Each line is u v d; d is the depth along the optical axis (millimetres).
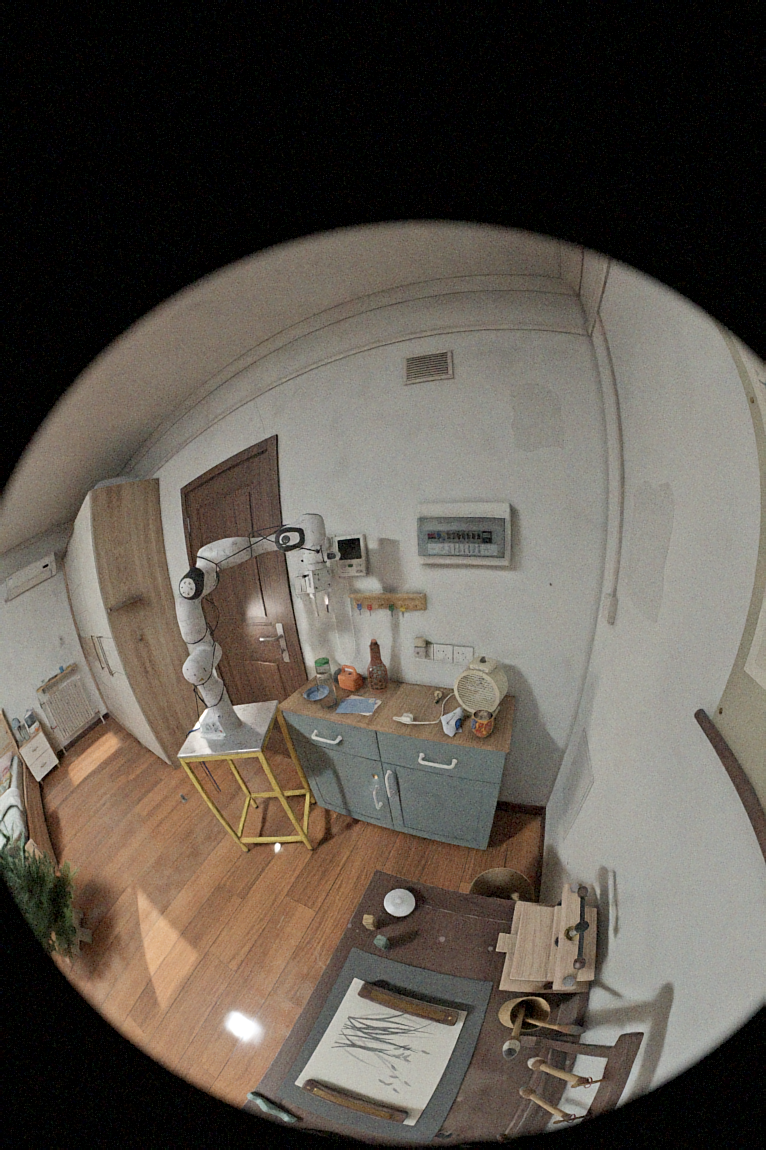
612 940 361
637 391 349
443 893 594
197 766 1937
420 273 318
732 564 236
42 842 594
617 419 514
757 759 181
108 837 1117
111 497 919
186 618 859
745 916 107
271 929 969
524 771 1478
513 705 1224
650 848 380
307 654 1539
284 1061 176
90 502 770
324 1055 215
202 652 957
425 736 1076
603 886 514
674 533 393
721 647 280
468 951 459
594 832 696
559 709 1251
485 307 464
